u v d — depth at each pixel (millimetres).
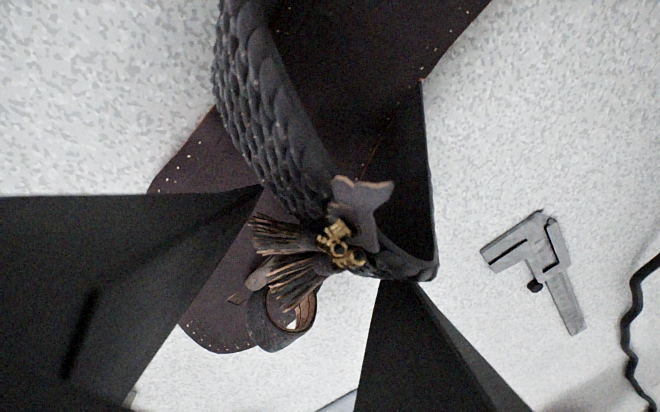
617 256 211
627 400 361
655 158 170
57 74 101
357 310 188
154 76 106
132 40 100
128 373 56
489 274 195
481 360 64
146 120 113
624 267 219
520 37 123
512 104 137
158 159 120
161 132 116
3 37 93
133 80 105
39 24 93
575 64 133
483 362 64
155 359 177
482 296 205
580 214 182
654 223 200
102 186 122
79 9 93
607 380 319
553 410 333
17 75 99
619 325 262
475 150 146
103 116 109
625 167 170
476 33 119
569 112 145
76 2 93
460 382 56
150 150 118
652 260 199
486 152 147
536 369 275
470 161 148
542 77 133
